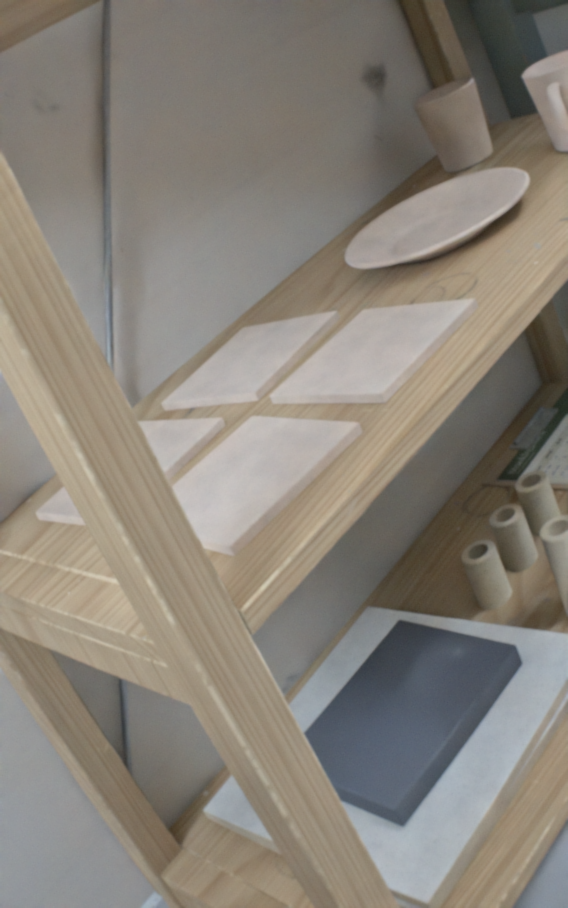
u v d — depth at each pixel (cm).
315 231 114.9
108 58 94.3
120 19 96.7
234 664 56.6
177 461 78.6
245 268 108.1
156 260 100.5
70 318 49.4
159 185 100.5
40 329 48.3
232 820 94.3
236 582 60.0
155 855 95.6
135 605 55.9
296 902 85.0
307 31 113.7
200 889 91.7
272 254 110.6
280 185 111.3
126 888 98.5
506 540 108.5
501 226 91.7
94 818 96.1
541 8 127.3
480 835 80.1
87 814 95.6
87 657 69.6
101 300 96.3
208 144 104.5
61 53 92.4
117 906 97.8
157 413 92.8
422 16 122.5
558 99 96.0
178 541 53.9
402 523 125.3
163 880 96.3
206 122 104.2
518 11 125.2
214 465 74.1
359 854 63.7
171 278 101.7
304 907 84.0
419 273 91.2
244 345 94.6
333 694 103.6
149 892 100.4
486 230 92.7
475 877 78.3
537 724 86.2
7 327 47.4
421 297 85.7
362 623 111.8
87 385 50.1
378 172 121.8
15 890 90.1
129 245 98.3
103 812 94.0
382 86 122.2
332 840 62.0
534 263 80.2
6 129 88.9
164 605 53.4
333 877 62.1
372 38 121.0
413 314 80.8
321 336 89.0
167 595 53.5
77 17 93.4
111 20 96.0
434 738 87.3
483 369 71.6
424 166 125.2
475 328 74.8
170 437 83.4
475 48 134.9
